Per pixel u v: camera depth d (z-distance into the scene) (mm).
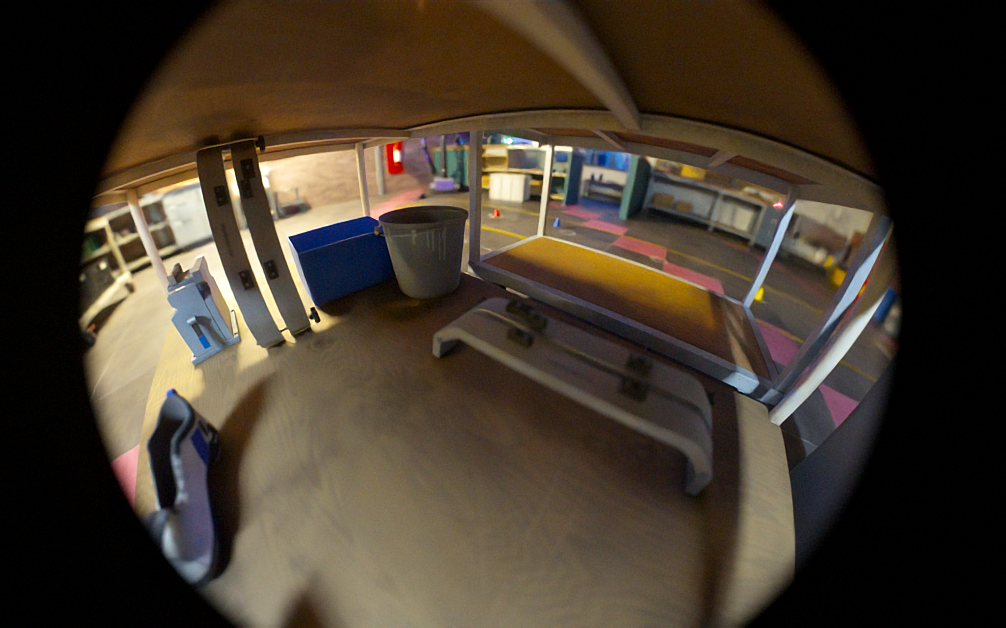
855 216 1724
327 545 214
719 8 63
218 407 349
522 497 307
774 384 430
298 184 3242
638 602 161
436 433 397
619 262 1128
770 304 1250
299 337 581
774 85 109
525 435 401
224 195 345
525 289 892
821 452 230
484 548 243
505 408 450
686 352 582
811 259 2598
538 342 431
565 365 383
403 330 640
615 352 410
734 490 258
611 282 924
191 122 194
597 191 5225
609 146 988
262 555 170
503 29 164
